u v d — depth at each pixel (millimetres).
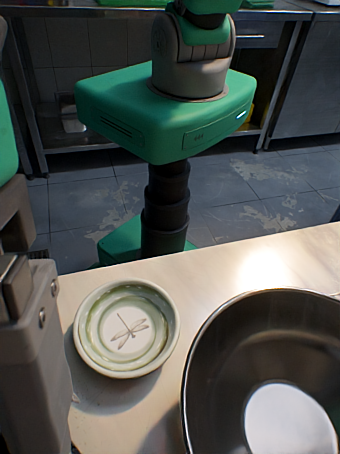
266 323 267
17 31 1778
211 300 321
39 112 2015
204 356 229
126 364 256
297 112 2023
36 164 1936
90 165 1971
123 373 240
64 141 1783
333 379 254
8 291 57
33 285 68
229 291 330
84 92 637
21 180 80
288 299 256
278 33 1626
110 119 617
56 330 86
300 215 1770
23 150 1674
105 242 1199
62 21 1871
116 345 269
